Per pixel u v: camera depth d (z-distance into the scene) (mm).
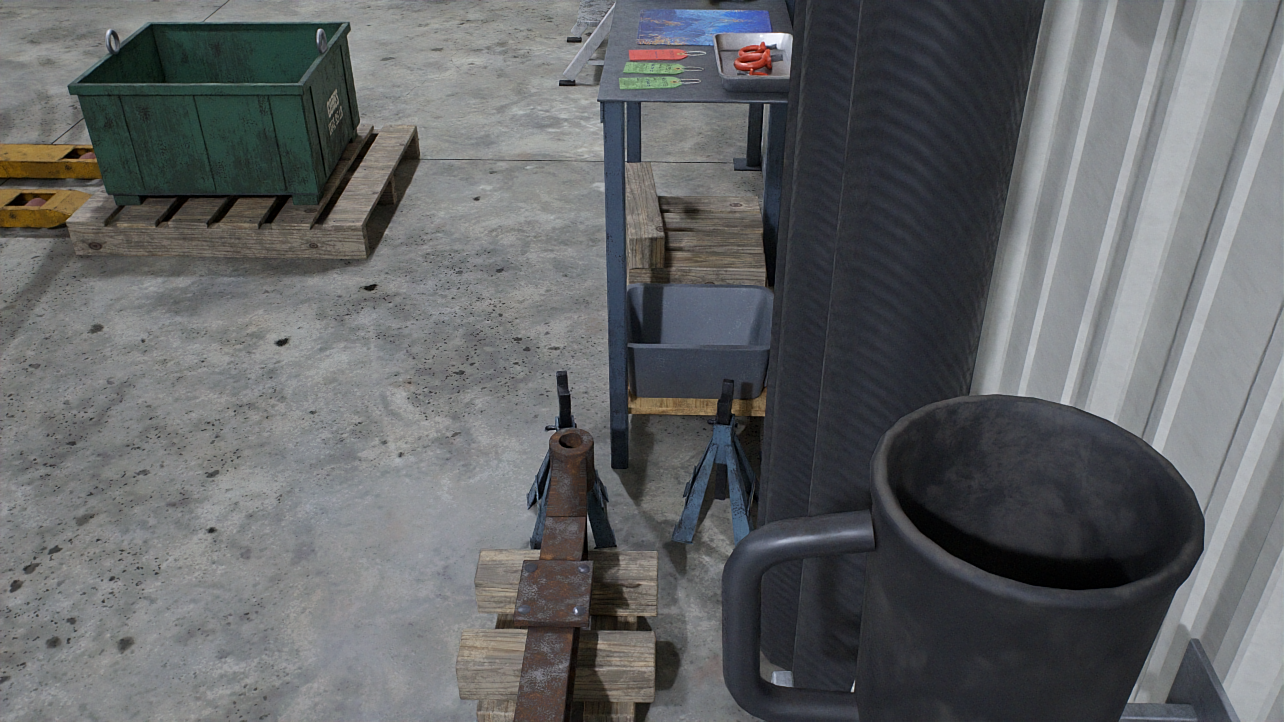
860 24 614
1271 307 596
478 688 1879
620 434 2505
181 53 3779
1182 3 707
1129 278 746
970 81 584
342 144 3687
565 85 4705
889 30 588
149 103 3256
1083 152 876
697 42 2336
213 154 3347
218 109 3268
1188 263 693
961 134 600
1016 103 610
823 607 814
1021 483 524
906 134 608
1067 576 531
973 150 608
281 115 3279
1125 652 431
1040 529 532
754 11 2526
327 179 3524
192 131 3301
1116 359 779
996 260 1044
